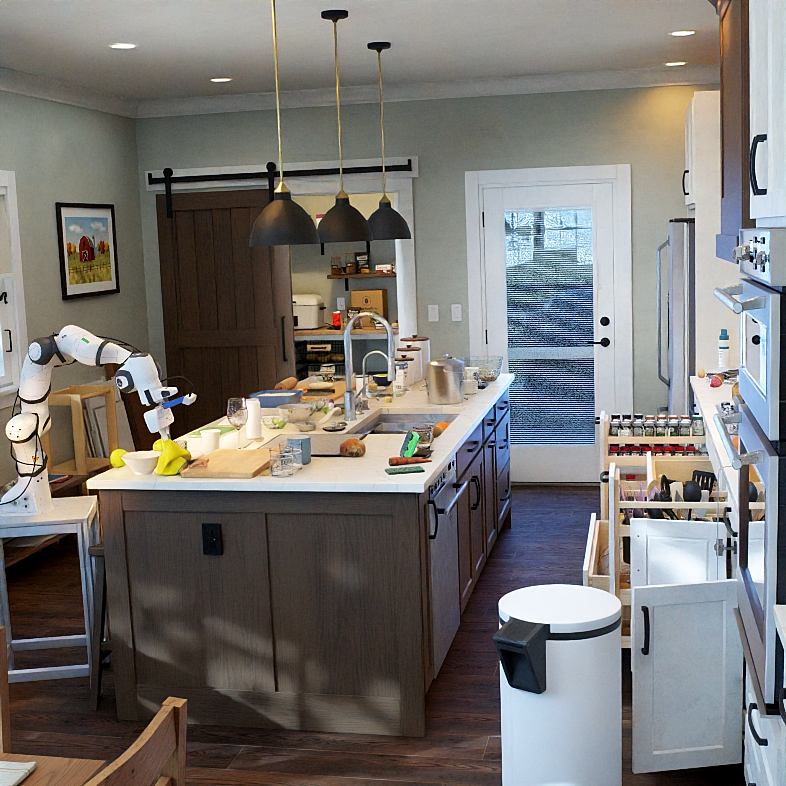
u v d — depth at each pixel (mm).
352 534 3944
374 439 4683
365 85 7645
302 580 4006
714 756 3414
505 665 3123
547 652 3102
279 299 8000
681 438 5348
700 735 3409
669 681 3373
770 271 2419
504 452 6501
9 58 5958
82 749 3982
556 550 6271
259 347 8094
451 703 4274
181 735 1985
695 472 4271
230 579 4062
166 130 8060
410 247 7812
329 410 5399
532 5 5121
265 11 5036
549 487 7817
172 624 4135
